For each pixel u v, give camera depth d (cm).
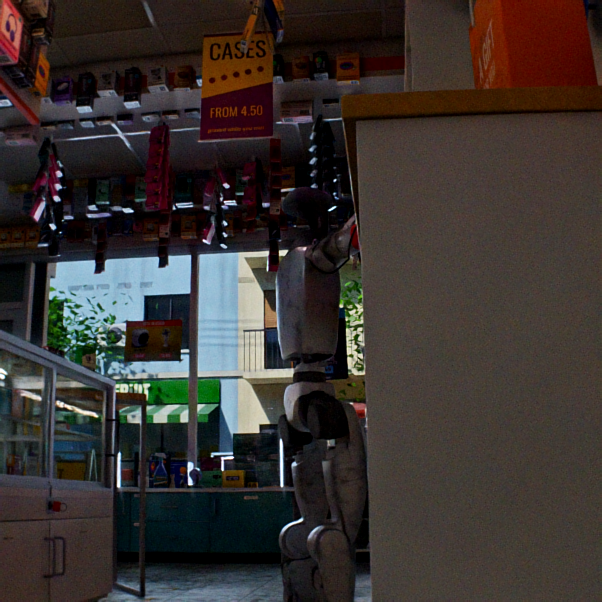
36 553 230.4
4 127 459.2
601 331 76.9
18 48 300.4
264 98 382.9
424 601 72.3
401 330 78.9
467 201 81.5
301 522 207.8
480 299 78.9
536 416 75.5
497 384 76.7
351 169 98.1
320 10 392.7
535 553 72.4
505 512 73.6
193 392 642.9
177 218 664.7
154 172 467.2
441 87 189.6
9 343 224.5
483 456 75.1
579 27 91.1
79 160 562.2
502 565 72.4
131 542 558.3
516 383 76.5
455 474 75.0
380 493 75.2
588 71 89.6
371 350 78.7
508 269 79.3
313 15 396.4
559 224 79.9
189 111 446.0
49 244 531.9
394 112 84.2
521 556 72.4
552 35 90.9
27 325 672.4
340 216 650.9
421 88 190.0
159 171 467.1
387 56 416.3
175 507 558.4
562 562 71.9
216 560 555.4
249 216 533.0
